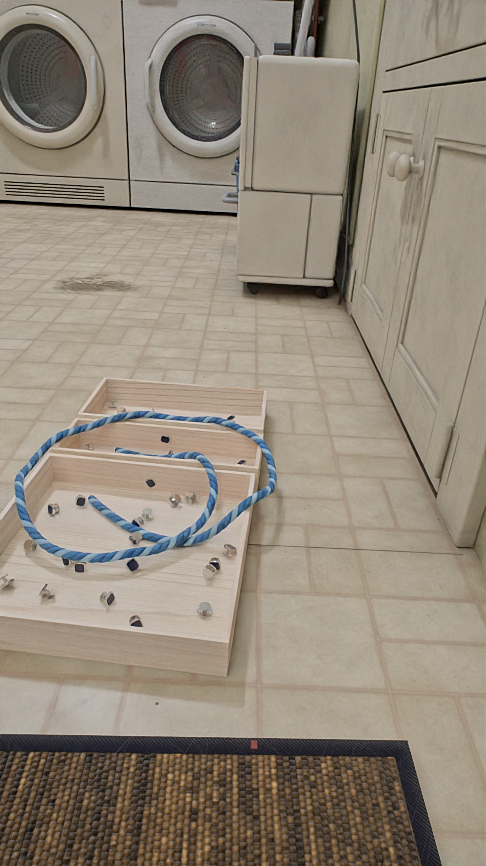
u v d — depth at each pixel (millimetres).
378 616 522
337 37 1866
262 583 551
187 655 451
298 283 1365
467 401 597
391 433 825
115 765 383
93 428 715
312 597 539
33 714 423
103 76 2170
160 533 601
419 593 550
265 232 1312
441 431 669
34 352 1021
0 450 734
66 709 428
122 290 1382
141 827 351
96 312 1230
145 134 2253
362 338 1165
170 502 639
